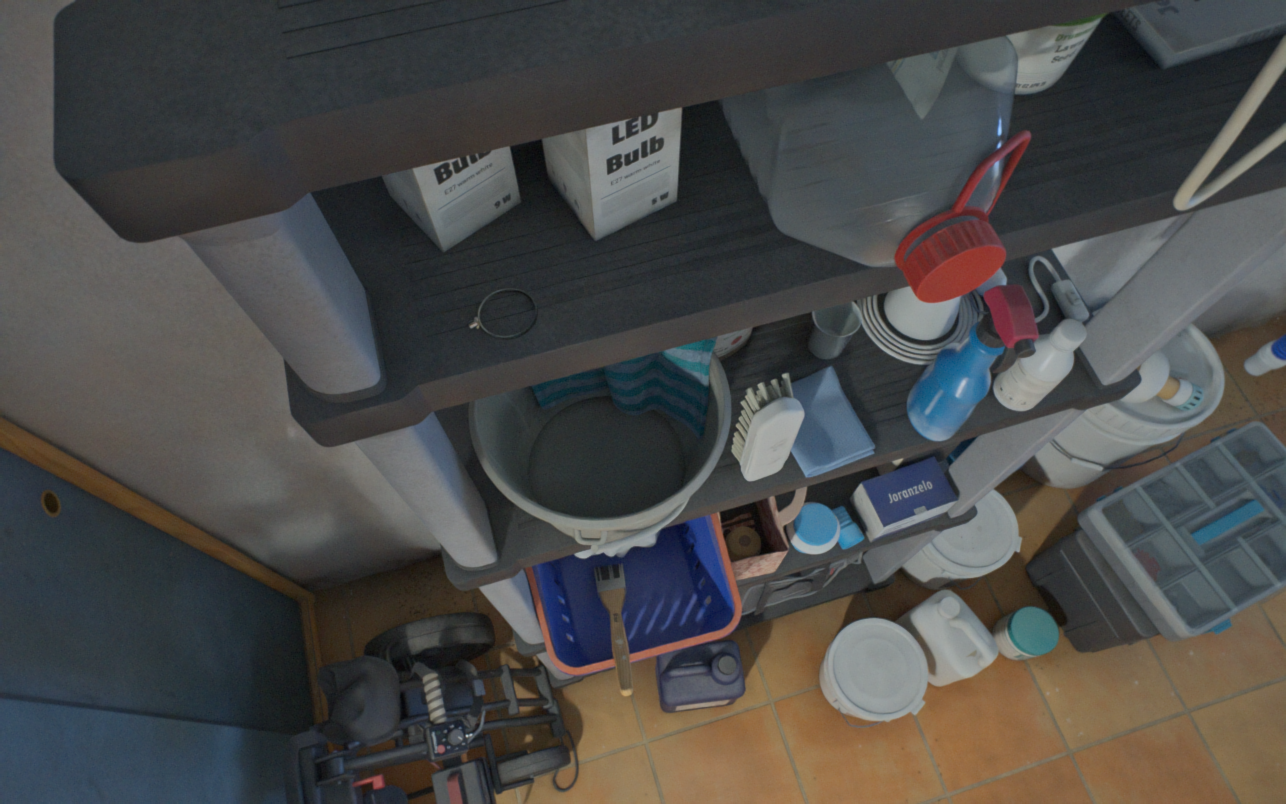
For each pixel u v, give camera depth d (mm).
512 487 761
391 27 330
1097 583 1814
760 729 1937
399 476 636
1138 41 642
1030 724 1940
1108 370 986
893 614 2053
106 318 971
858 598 2071
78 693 1096
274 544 1736
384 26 330
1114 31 647
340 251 486
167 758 1228
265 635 1761
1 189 775
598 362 556
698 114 610
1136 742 1923
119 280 925
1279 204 717
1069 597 1943
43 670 1041
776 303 555
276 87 317
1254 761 1905
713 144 598
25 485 1107
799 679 1987
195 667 1424
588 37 328
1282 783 1885
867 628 1839
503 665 1854
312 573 1966
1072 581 1904
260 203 332
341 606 2062
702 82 354
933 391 914
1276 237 730
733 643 1811
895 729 1936
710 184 581
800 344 1036
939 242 441
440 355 522
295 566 1889
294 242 380
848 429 979
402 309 537
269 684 1710
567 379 920
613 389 897
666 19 332
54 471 1174
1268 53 636
